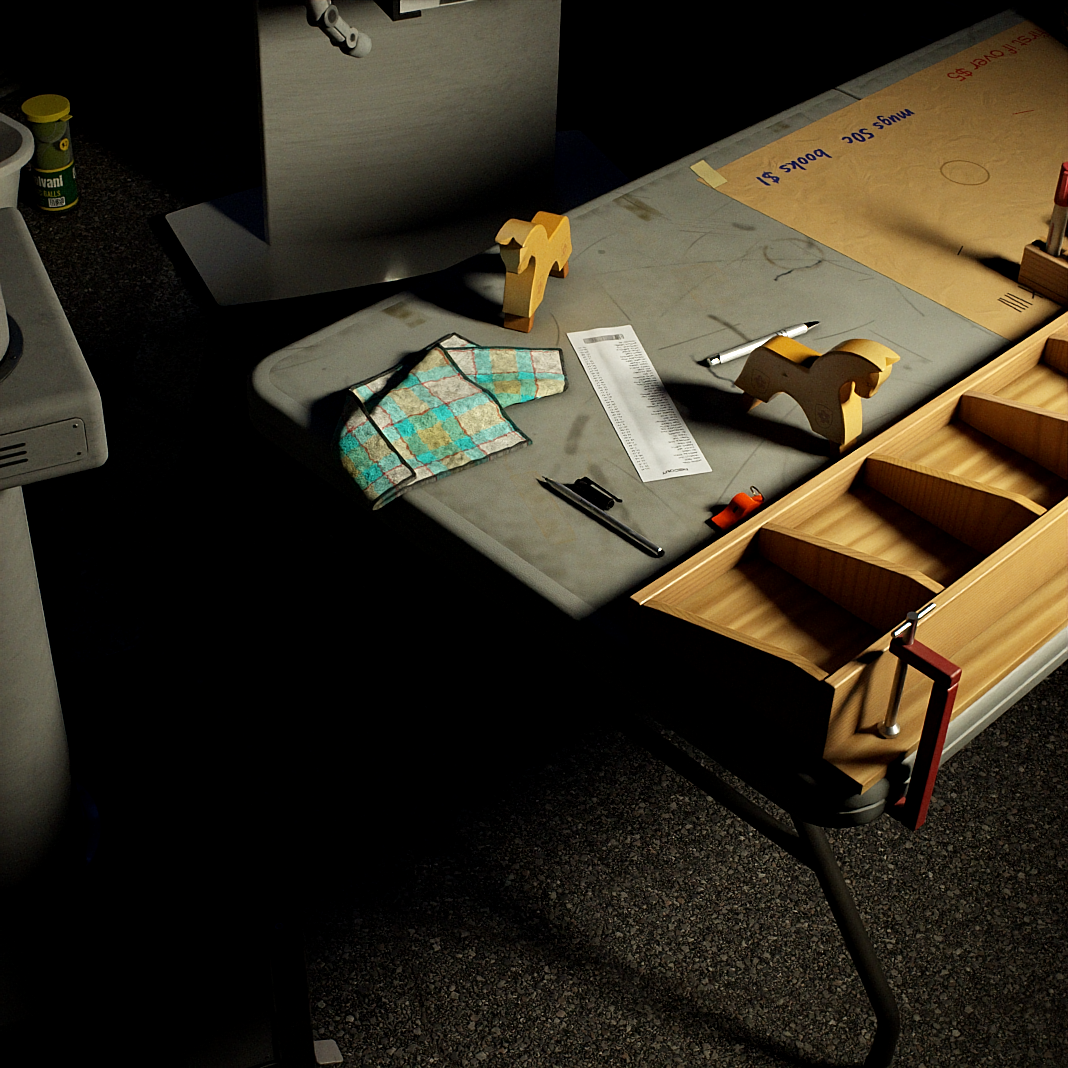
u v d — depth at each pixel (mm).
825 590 1623
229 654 2634
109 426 3012
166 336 3202
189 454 2964
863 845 2405
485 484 1749
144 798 2032
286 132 3221
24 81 3892
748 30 4147
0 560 1674
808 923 2309
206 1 4192
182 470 2934
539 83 3375
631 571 1665
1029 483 1753
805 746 1496
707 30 4139
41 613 1783
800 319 1966
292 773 2472
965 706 1542
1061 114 2335
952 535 1691
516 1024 2187
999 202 2162
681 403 1850
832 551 1596
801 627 1599
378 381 1854
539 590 1645
